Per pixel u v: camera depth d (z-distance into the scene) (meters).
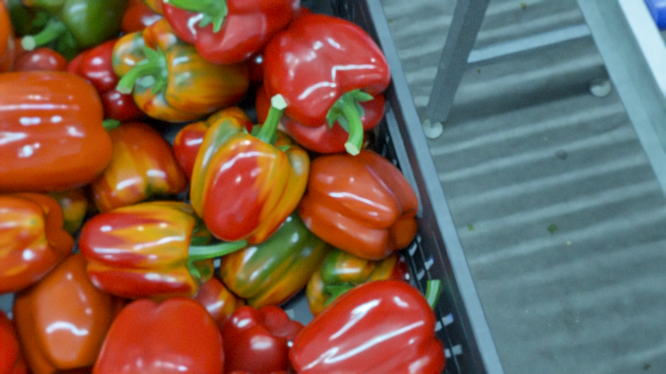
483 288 1.446
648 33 0.640
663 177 0.661
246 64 0.518
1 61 0.468
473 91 1.628
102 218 0.445
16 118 0.420
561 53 1.667
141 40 0.482
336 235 0.443
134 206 0.454
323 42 0.416
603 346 1.399
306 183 0.447
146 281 0.432
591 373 1.379
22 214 0.423
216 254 0.458
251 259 0.470
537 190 1.531
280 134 0.464
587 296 1.439
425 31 1.694
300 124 0.428
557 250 1.477
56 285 0.449
